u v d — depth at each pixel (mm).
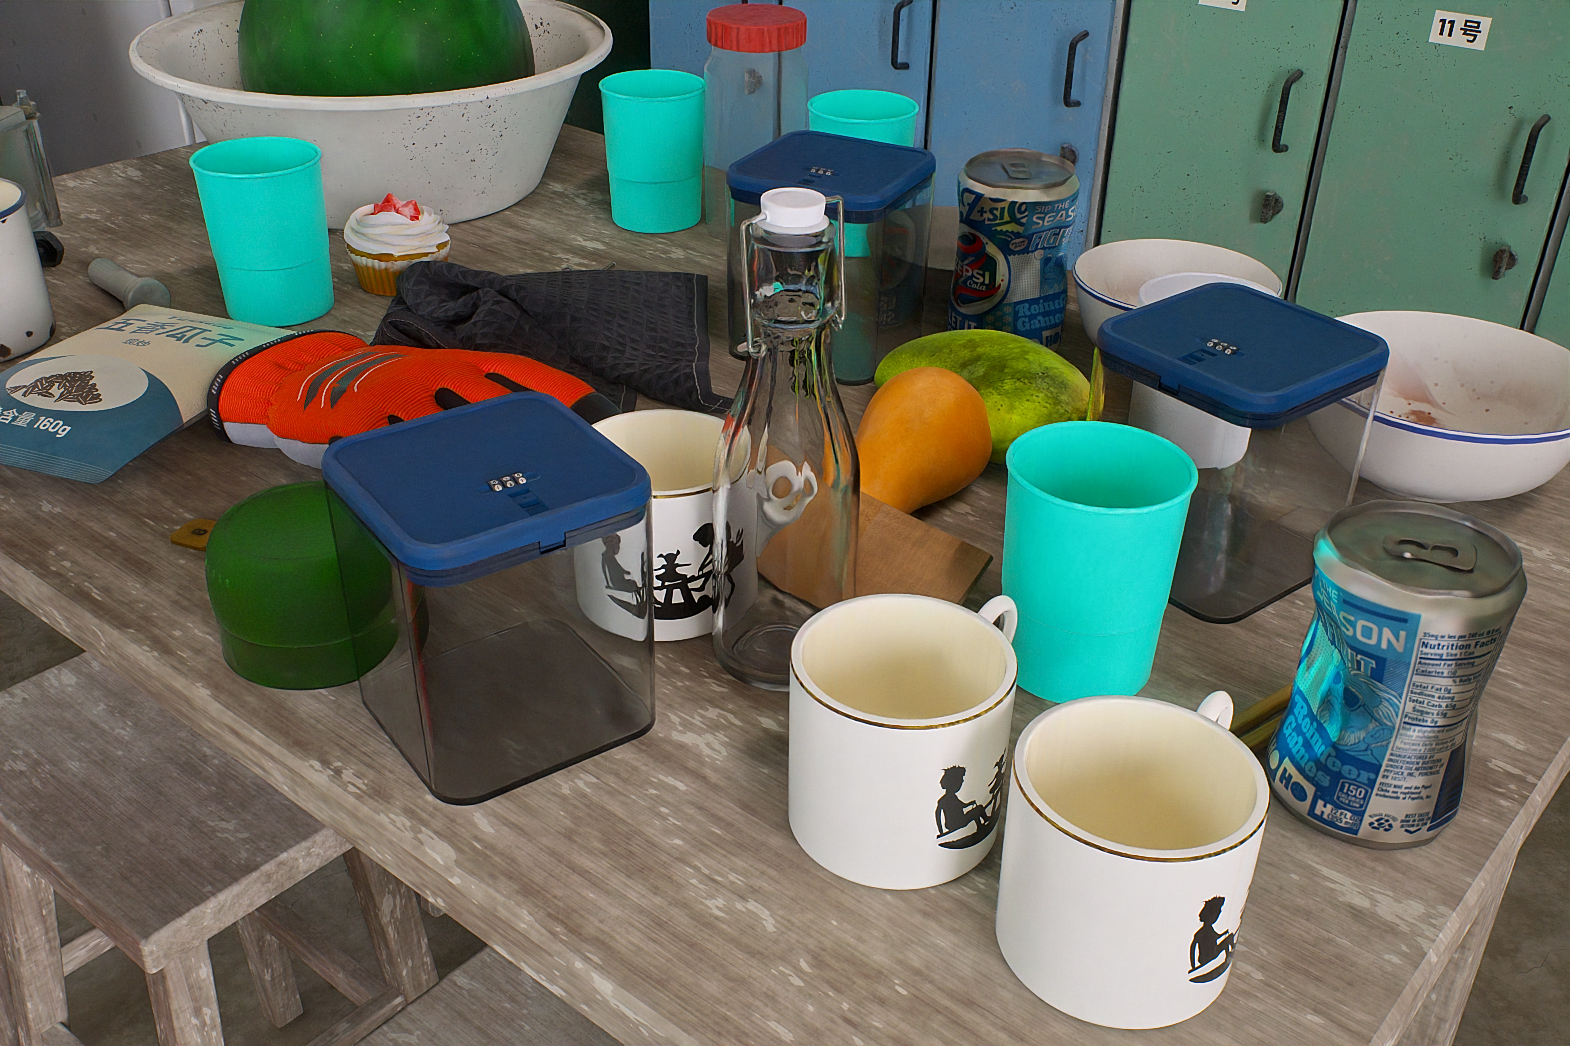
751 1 2340
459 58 1023
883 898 546
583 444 594
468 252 1073
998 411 783
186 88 1014
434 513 548
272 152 968
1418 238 1833
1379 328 852
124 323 889
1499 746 625
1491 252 1786
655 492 638
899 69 2192
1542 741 629
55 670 1135
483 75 1040
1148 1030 498
